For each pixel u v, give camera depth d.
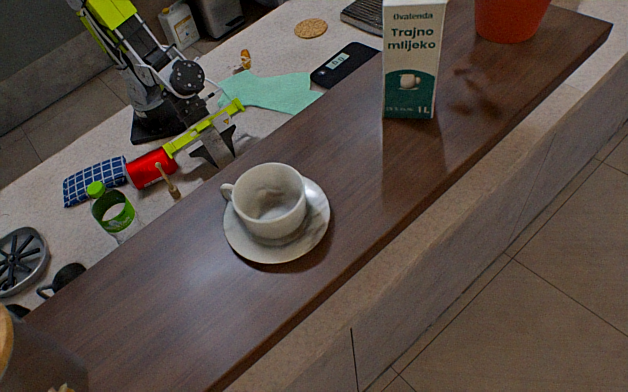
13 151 2.709
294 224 0.543
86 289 0.601
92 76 2.984
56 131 2.727
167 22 2.766
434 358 1.428
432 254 0.971
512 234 1.453
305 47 1.161
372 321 0.969
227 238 0.581
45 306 0.599
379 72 0.731
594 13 0.984
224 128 0.915
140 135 1.073
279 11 1.301
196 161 0.994
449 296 1.355
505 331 1.424
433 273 1.070
